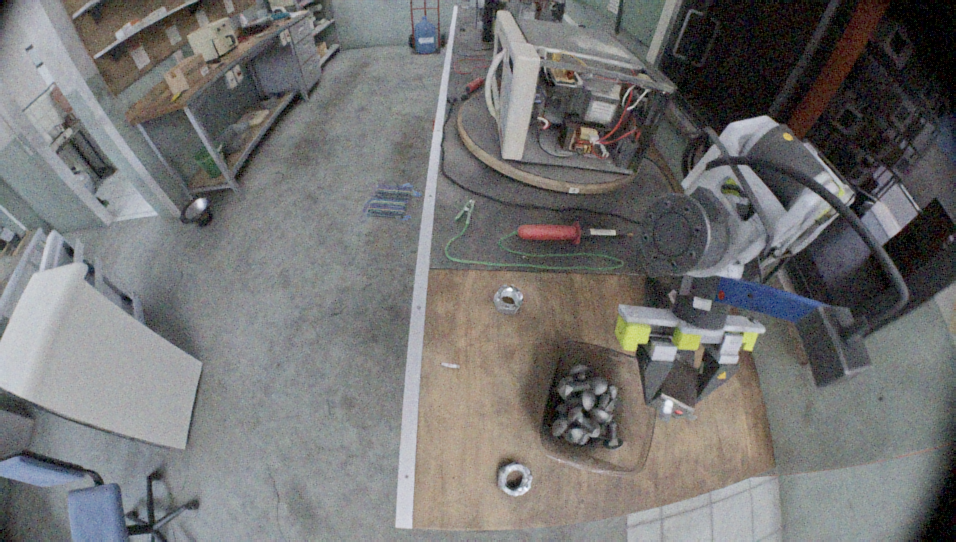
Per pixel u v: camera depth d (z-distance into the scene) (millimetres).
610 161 686
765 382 444
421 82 2882
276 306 1533
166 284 1590
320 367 1373
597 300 561
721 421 427
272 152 2273
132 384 834
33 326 467
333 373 1361
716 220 152
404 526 363
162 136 1539
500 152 708
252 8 2070
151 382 943
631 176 691
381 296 1575
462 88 989
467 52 1212
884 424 166
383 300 1563
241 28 2016
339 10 3099
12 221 1315
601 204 690
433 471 411
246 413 1231
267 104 2338
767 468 366
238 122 2247
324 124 2464
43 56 525
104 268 1659
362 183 2020
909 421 124
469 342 518
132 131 1262
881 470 410
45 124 1414
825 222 177
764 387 445
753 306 160
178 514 865
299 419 1240
